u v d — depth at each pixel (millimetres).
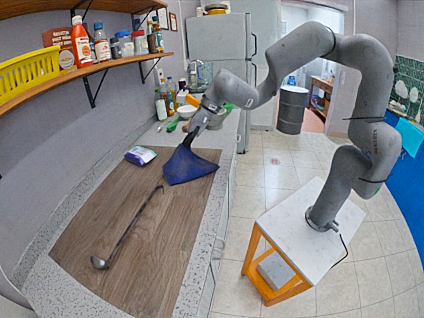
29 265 269
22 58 157
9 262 199
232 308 805
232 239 1228
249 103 449
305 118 3072
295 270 422
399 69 1181
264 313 749
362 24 1168
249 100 440
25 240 290
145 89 974
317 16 2728
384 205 1176
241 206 1487
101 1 371
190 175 598
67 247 375
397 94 1379
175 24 1161
